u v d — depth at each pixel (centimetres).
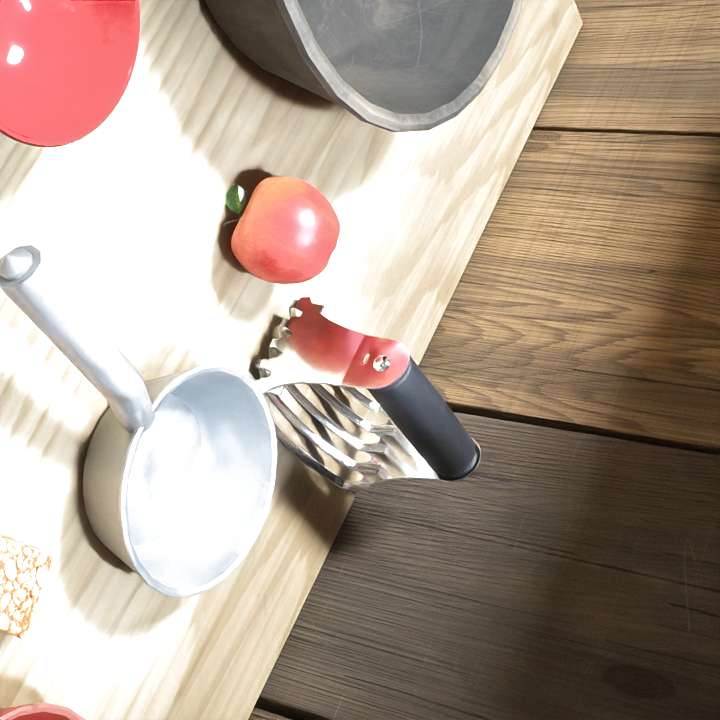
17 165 66.6
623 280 97.5
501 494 91.0
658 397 90.6
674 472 86.8
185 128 76.2
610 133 106.6
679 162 102.0
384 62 85.9
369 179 91.7
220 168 79.0
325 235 77.6
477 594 87.2
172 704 81.6
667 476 86.8
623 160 104.3
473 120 101.9
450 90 83.9
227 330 81.4
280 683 89.1
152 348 76.2
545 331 97.6
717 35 108.4
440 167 98.9
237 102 79.5
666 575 82.9
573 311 97.7
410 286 97.6
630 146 104.9
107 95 63.7
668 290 95.4
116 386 65.9
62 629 73.2
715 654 78.8
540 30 108.8
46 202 68.5
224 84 78.4
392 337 96.5
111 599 76.0
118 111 71.8
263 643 88.4
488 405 95.7
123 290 73.7
